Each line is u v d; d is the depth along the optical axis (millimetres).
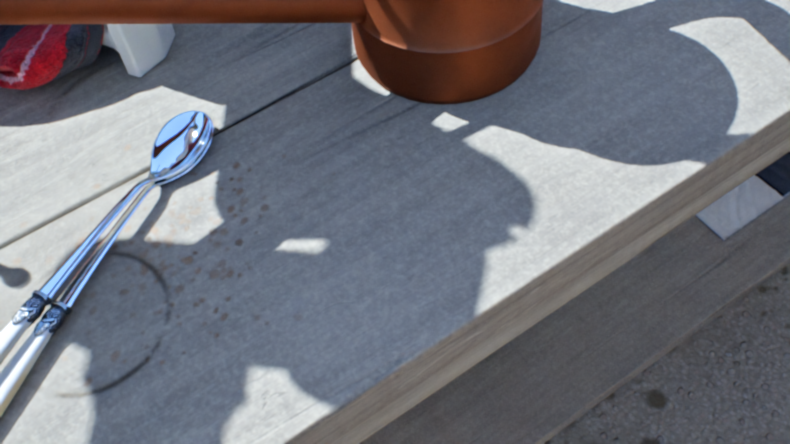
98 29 497
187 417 387
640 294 1065
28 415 393
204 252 438
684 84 480
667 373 1242
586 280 555
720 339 1267
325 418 383
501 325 427
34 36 508
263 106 497
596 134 464
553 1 528
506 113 478
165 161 469
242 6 424
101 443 382
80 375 403
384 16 448
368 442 981
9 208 465
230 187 462
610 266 563
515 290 413
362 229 439
